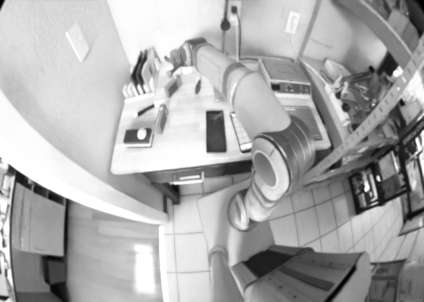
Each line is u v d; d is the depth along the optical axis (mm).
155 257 1088
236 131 526
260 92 189
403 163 455
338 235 1075
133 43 585
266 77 586
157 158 500
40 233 623
